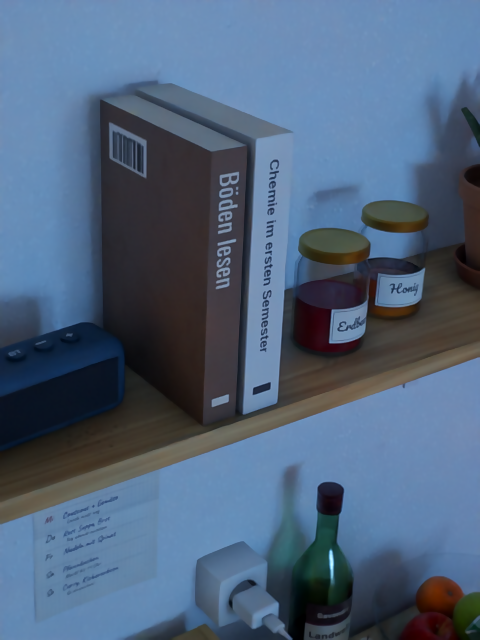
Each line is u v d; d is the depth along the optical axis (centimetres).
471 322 114.2
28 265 100.1
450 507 154.9
